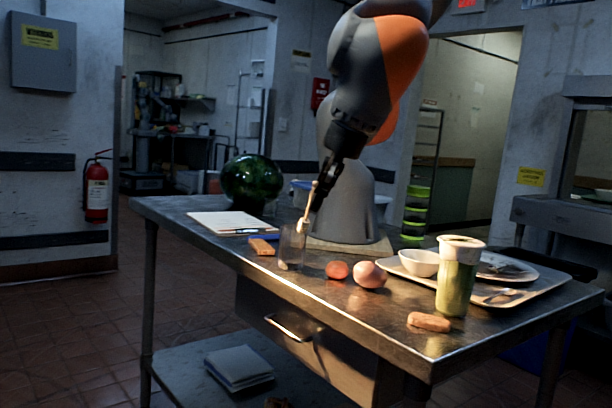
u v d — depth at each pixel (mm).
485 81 6233
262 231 1438
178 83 7907
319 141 1362
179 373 1802
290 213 1788
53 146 3122
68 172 3212
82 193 3296
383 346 817
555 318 1029
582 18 3092
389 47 750
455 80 5807
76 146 3212
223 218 1568
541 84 3311
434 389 2356
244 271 1165
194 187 6650
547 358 1257
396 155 4343
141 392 1917
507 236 3545
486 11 3608
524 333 937
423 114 5534
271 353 2026
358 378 932
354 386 941
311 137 4520
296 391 1761
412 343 792
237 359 1853
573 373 2666
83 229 3348
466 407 2224
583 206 2944
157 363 1857
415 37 754
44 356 2294
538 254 2771
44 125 3065
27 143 3024
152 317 1871
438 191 6031
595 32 3036
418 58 768
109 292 3143
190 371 1823
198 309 3016
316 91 4397
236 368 1784
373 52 753
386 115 821
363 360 919
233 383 1719
